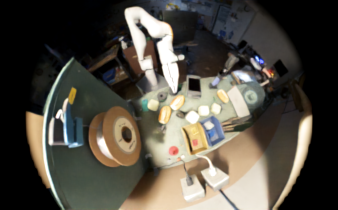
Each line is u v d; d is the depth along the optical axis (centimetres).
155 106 49.9
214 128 47.9
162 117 46.0
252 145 23.5
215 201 9.8
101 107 19.7
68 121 5.2
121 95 151.1
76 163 5.8
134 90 152.8
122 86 158.0
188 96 52.5
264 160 10.4
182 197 16.2
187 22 63.0
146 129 49.6
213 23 207.4
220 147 45.3
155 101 50.8
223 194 10.8
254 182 7.2
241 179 11.8
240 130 30.6
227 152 33.9
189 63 160.4
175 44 101.6
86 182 5.5
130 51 90.9
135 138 25.9
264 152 13.2
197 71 163.4
